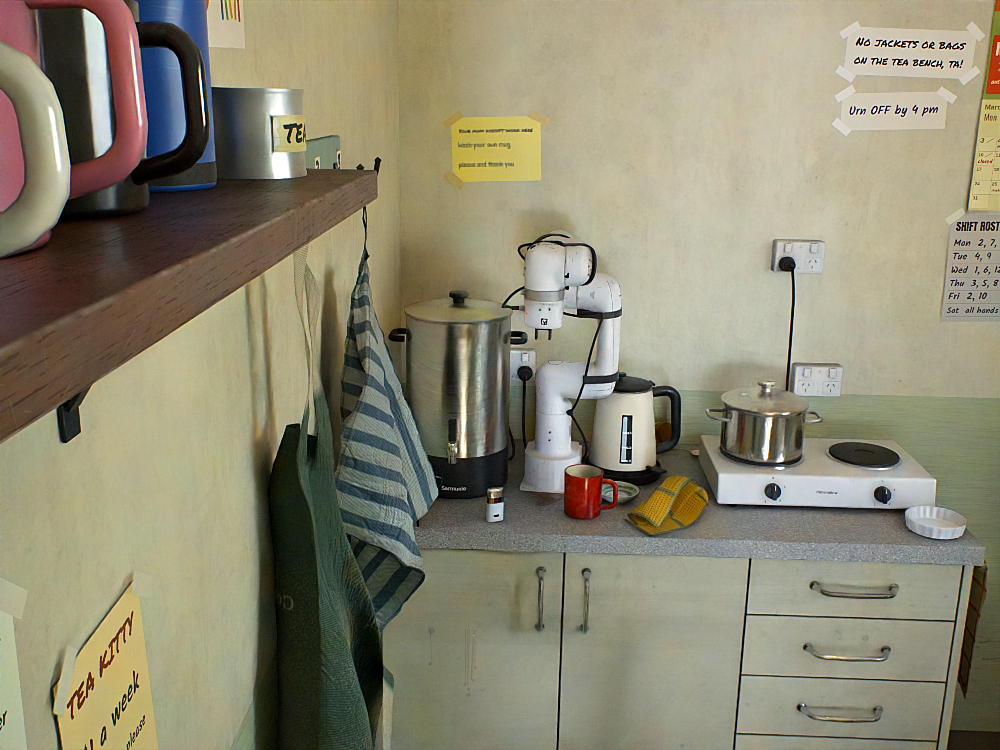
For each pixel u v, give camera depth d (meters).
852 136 2.376
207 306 0.377
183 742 0.977
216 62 1.024
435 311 2.135
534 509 2.156
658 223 2.443
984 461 2.576
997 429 2.553
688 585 2.099
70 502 0.721
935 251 2.441
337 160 1.560
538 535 2.037
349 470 1.510
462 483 2.190
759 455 2.204
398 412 1.764
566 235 2.115
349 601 1.359
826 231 2.436
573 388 2.200
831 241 2.442
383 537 1.519
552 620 2.130
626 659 2.149
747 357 2.524
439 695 2.185
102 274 0.324
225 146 0.670
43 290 0.297
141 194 0.475
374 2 1.998
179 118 0.570
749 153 2.394
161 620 0.908
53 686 0.704
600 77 2.358
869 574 2.080
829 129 2.374
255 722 1.237
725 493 2.176
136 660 0.842
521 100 2.377
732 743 2.194
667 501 2.113
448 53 2.355
